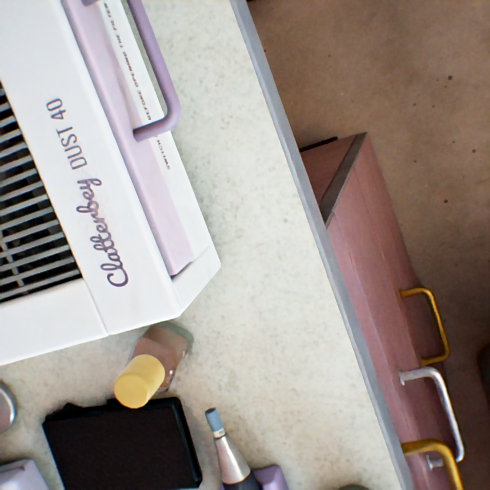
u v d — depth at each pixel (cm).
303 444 43.6
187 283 35.1
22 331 35.5
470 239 122.1
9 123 32.7
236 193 40.0
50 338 35.3
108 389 45.8
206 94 38.7
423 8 113.2
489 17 111.3
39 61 31.2
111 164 31.8
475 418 131.3
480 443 132.5
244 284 41.4
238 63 37.8
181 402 44.8
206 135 39.4
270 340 42.1
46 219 35.7
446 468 50.5
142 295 33.3
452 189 120.4
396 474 42.8
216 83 38.4
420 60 115.6
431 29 113.9
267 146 38.8
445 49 114.2
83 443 45.7
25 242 37.4
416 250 124.9
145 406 44.4
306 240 39.8
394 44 115.9
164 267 33.0
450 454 50.1
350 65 118.5
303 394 42.6
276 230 40.0
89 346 45.2
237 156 39.3
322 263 40.0
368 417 42.0
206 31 37.7
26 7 30.6
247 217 40.2
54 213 35.5
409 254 125.4
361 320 52.3
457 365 129.2
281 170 39.0
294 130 123.9
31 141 32.4
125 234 32.6
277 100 39.9
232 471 41.7
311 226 39.5
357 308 52.1
